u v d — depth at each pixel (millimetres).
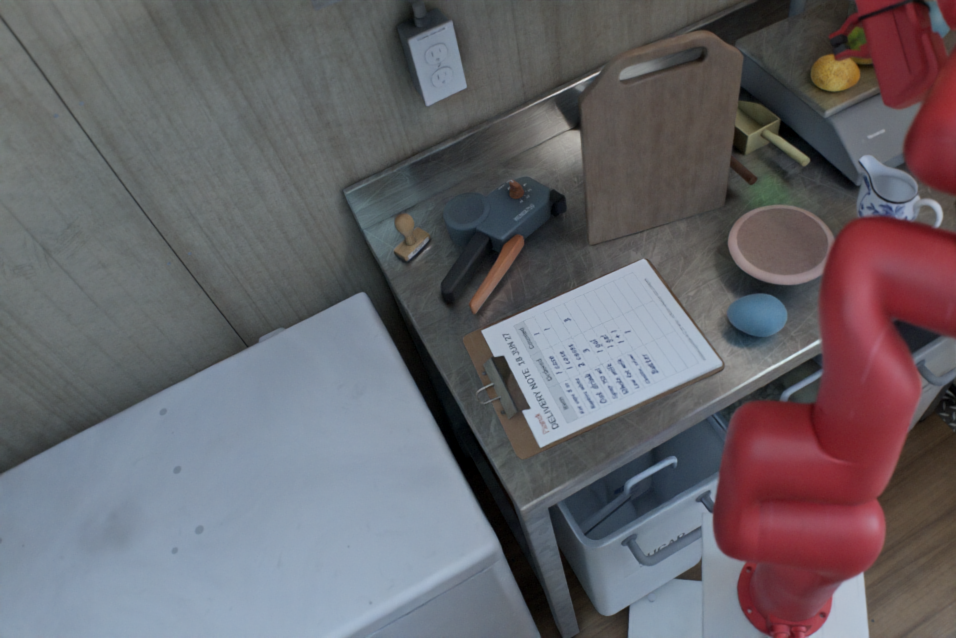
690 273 1119
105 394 1295
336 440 1111
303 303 1364
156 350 1280
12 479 1163
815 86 1154
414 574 977
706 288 1099
